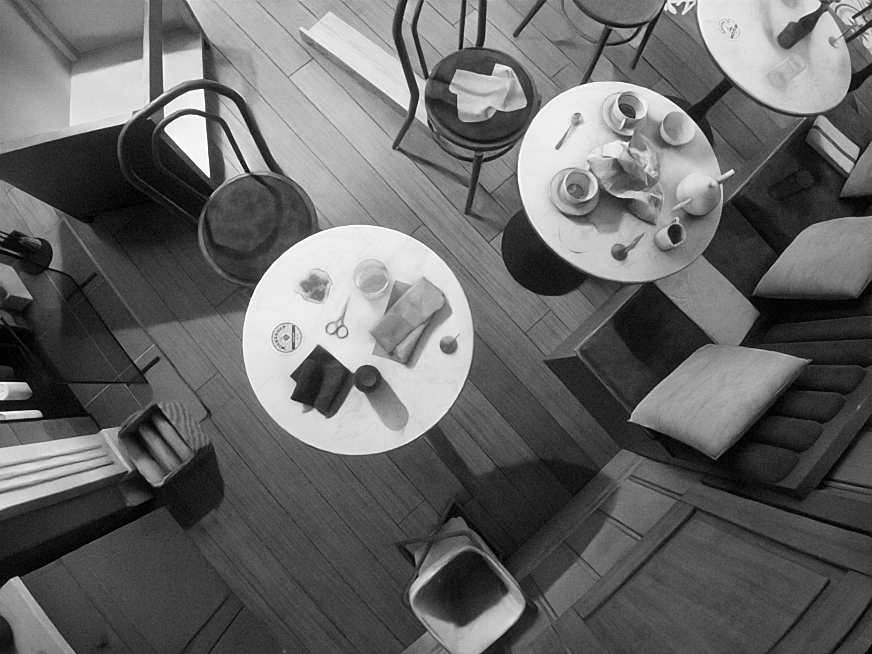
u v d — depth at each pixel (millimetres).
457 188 2074
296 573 1847
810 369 1198
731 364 1281
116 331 1970
